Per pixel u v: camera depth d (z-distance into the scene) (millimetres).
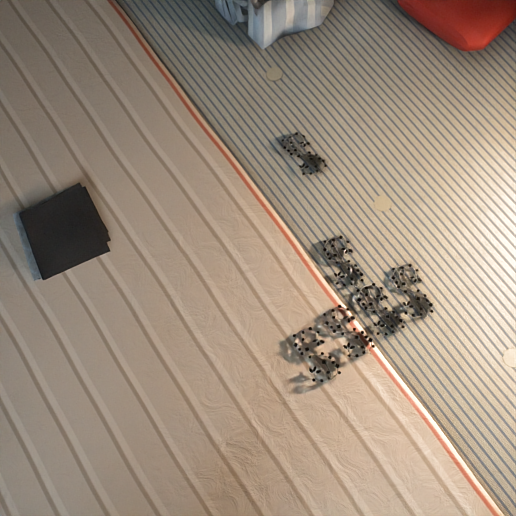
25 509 1238
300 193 1417
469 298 1321
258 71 1532
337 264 1360
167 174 1448
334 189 1415
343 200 1407
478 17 1470
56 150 1486
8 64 1570
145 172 1454
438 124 1451
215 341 1319
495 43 1507
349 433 1245
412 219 1384
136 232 1408
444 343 1293
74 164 1471
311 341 1306
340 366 1286
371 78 1501
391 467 1220
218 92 1514
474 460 1220
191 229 1402
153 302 1354
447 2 1485
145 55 1553
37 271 1388
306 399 1271
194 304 1347
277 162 1446
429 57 1509
